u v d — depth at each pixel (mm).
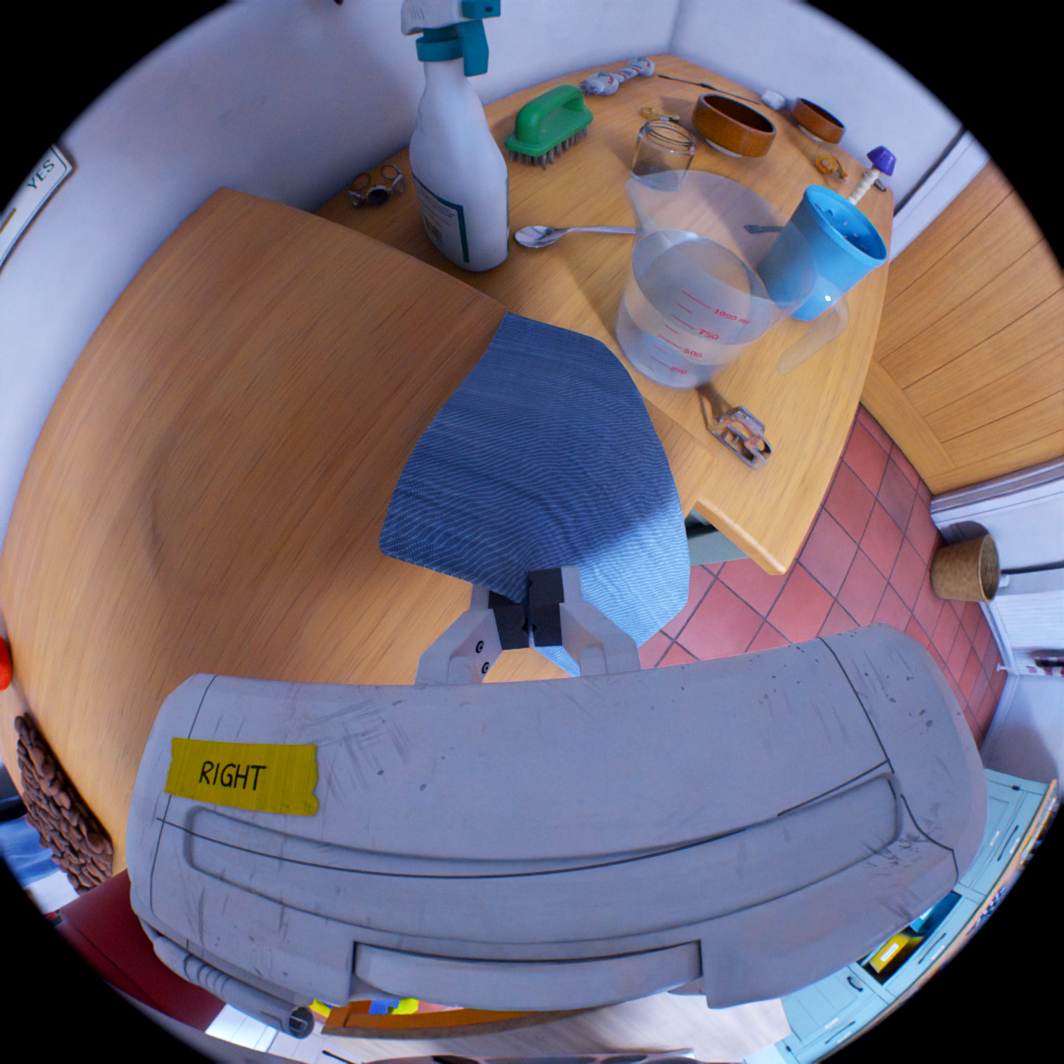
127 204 154
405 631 187
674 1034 142
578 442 153
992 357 517
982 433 717
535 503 136
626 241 347
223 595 187
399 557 109
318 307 205
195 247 215
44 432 198
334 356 201
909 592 1071
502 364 179
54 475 193
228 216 218
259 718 81
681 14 299
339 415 198
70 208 96
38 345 154
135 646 182
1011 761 689
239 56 104
